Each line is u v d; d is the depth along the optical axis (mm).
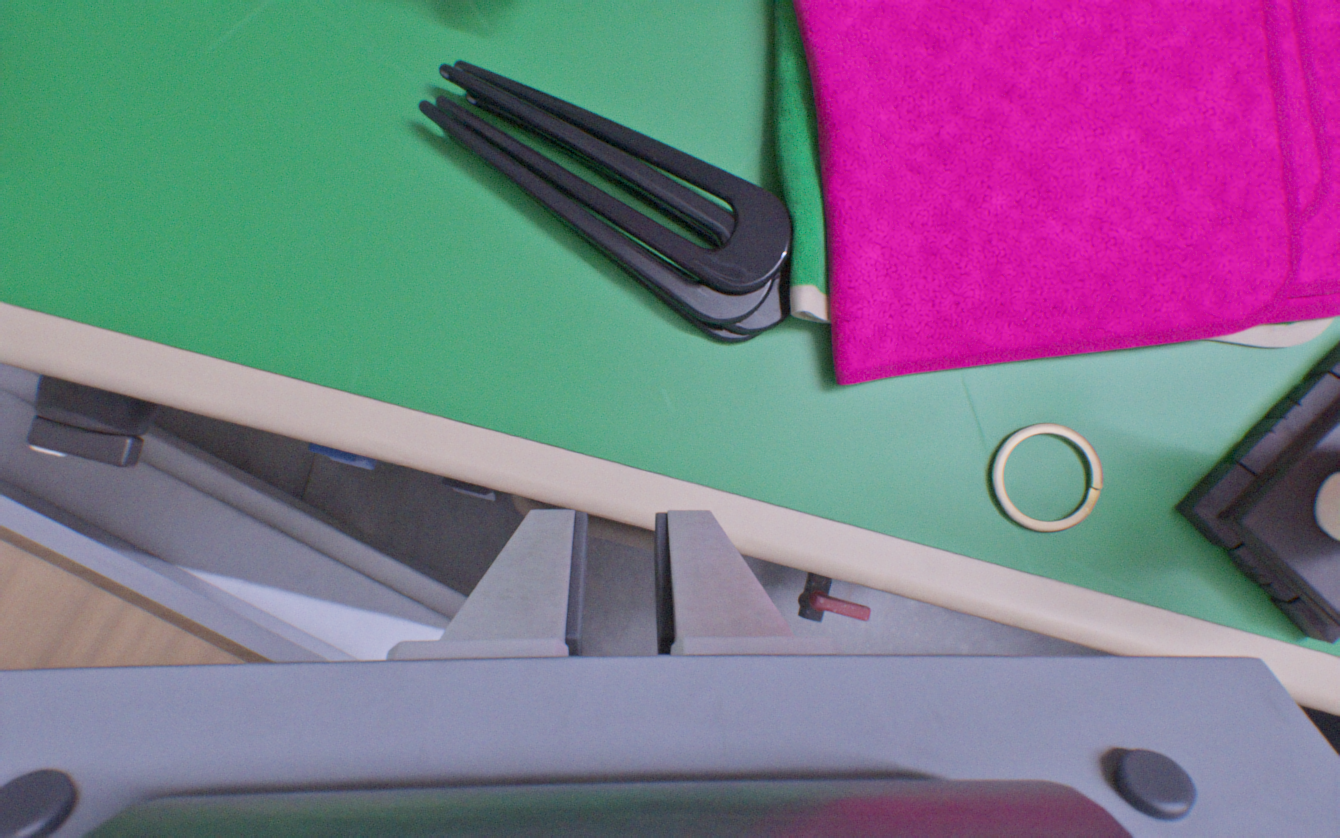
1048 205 251
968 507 263
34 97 255
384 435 257
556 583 126
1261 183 255
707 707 85
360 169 258
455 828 57
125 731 81
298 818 58
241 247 256
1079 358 267
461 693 85
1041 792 63
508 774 78
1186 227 253
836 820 58
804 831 57
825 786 64
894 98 248
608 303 260
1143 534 266
